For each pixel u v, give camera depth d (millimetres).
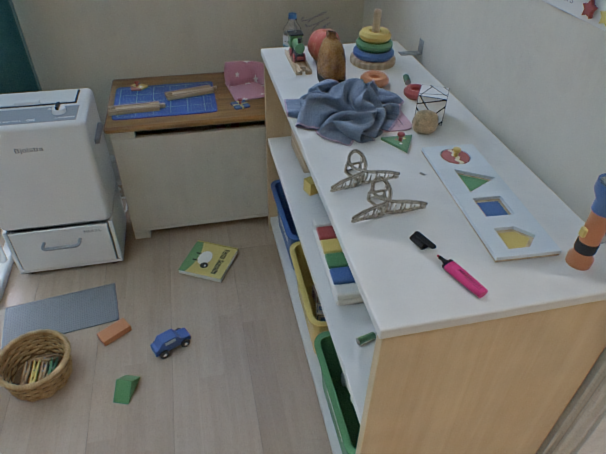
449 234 746
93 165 1331
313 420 1170
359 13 1711
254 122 1832
